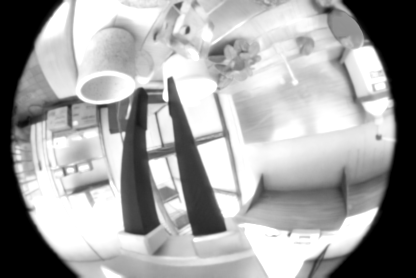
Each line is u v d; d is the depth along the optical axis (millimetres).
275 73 347
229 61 223
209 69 294
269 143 486
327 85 237
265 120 460
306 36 136
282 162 448
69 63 73
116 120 1340
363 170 127
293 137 380
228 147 629
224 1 86
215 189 791
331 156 273
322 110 275
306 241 134
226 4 92
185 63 184
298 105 345
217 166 752
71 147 1132
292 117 372
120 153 1775
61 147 907
